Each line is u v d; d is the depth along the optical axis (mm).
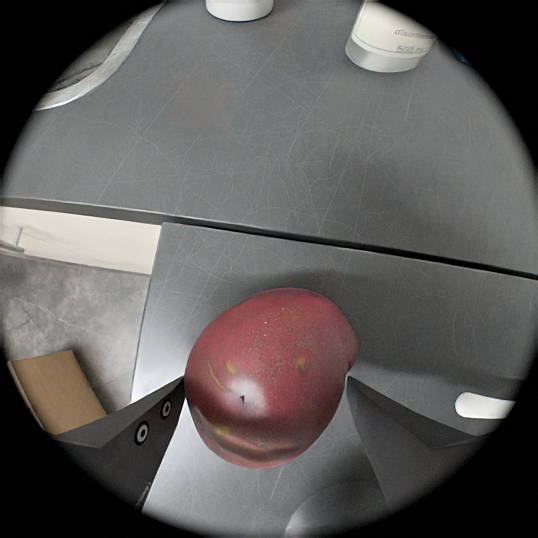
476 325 168
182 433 140
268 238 167
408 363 159
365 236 173
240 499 134
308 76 196
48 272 989
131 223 266
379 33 166
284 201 173
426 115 200
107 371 941
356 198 178
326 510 136
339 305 162
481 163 197
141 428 74
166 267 157
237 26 203
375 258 170
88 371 932
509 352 166
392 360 158
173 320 152
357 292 165
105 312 984
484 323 169
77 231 339
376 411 84
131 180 166
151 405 82
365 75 203
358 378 154
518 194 196
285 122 185
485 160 198
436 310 167
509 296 175
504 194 193
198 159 173
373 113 195
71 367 879
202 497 132
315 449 144
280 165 178
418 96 204
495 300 173
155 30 196
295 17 212
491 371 162
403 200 181
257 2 187
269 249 165
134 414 75
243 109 184
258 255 164
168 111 179
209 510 131
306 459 142
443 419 153
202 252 161
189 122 178
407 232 176
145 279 1024
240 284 159
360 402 96
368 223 175
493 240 183
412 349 161
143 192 165
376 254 171
